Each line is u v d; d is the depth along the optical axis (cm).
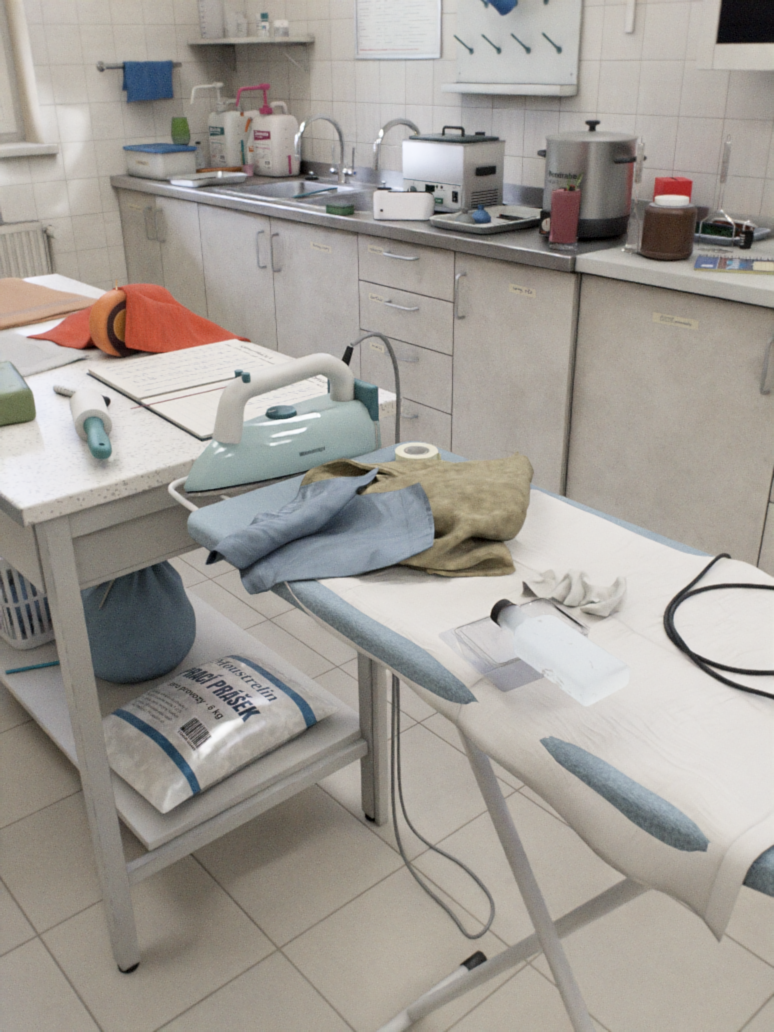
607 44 298.5
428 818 195.8
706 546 251.7
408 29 357.7
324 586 99.4
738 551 244.7
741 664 85.6
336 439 130.6
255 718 178.0
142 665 195.5
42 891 180.1
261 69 431.4
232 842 190.6
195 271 404.2
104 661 194.8
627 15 288.7
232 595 277.1
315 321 350.1
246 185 393.3
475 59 337.2
